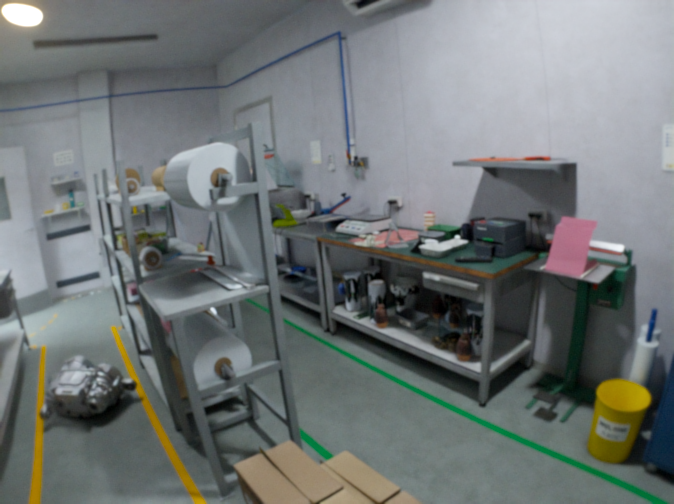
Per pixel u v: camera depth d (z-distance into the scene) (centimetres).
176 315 140.0
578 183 199.5
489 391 229.0
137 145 496.4
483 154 246.4
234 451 195.5
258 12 351.8
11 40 279.0
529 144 218.6
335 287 372.7
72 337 345.5
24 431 199.5
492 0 207.1
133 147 493.6
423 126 279.8
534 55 198.7
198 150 143.9
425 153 284.6
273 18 376.4
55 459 177.9
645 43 148.7
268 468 118.6
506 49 211.7
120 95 429.6
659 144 156.5
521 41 202.1
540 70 198.8
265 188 153.6
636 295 182.7
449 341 240.8
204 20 348.6
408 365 270.6
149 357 278.3
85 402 216.0
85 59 376.7
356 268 379.9
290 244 469.8
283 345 169.9
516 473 160.4
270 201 399.6
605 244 179.4
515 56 208.6
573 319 205.8
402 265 329.9
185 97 523.4
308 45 351.0
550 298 229.2
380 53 293.5
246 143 506.9
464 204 267.9
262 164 151.1
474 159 233.8
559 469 156.0
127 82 469.1
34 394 242.1
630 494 131.7
